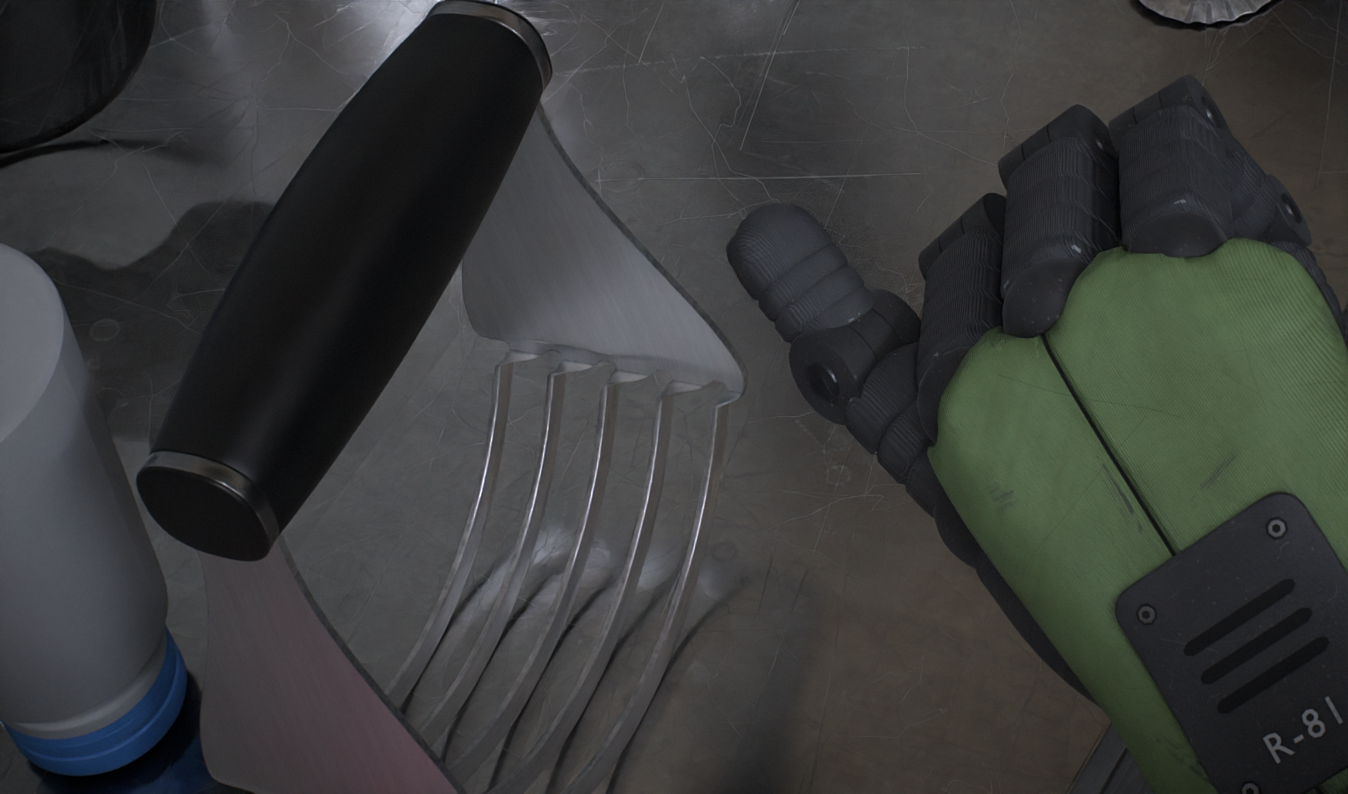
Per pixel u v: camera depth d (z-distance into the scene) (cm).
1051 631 54.3
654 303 67.6
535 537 70.6
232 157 81.4
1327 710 51.3
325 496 73.5
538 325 70.0
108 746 68.6
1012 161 58.8
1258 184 58.5
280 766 63.0
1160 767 53.2
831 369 58.0
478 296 70.0
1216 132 57.1
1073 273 54.1
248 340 57.9
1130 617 52.9
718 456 69.1
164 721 69.2
